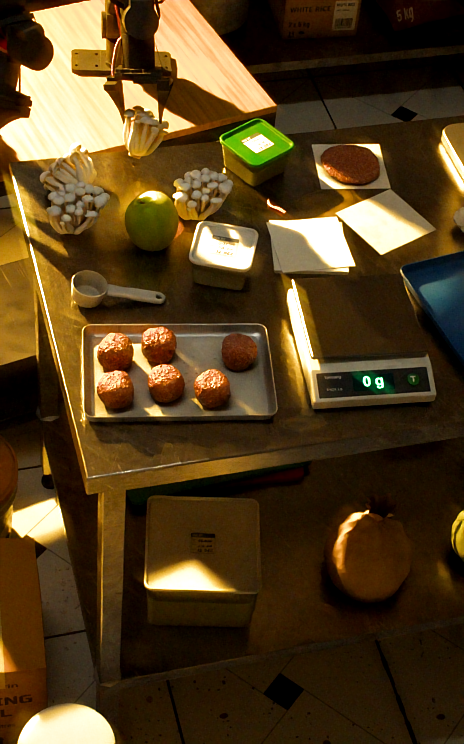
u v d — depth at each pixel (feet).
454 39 13.405
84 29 9.594
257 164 8.241
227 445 7.030
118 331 7.474
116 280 7.777
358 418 7.222
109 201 8.224
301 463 9.608
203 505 8.858
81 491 9.409
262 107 9.164
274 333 7.593
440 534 9.401
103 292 7.629
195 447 7.005
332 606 8.944
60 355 7.359
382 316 7.463
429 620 8.932
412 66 14.434
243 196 8.350
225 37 13.027
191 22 9.754
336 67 14.323
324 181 8.499
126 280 7.783
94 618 8.747
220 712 9.259
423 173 8.628
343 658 9.609
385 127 8.913
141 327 7.477
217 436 7.065
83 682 9.331
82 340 7.356
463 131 8.825
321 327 7.371
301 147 8.711
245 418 7.115
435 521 9.472
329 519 9.412
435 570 9.198
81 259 7.869
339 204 8.366
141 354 7.393
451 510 9.546
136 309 7.635
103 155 8.506
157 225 7.754
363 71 14.311
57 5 13.911
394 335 7.373
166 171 8.451
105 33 9.070
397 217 8.324
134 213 7.758
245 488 9.534
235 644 8.699
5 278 10.684
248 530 8.753
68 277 7.763
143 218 7.739
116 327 7.461
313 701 9.368
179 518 8.775
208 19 12.824
